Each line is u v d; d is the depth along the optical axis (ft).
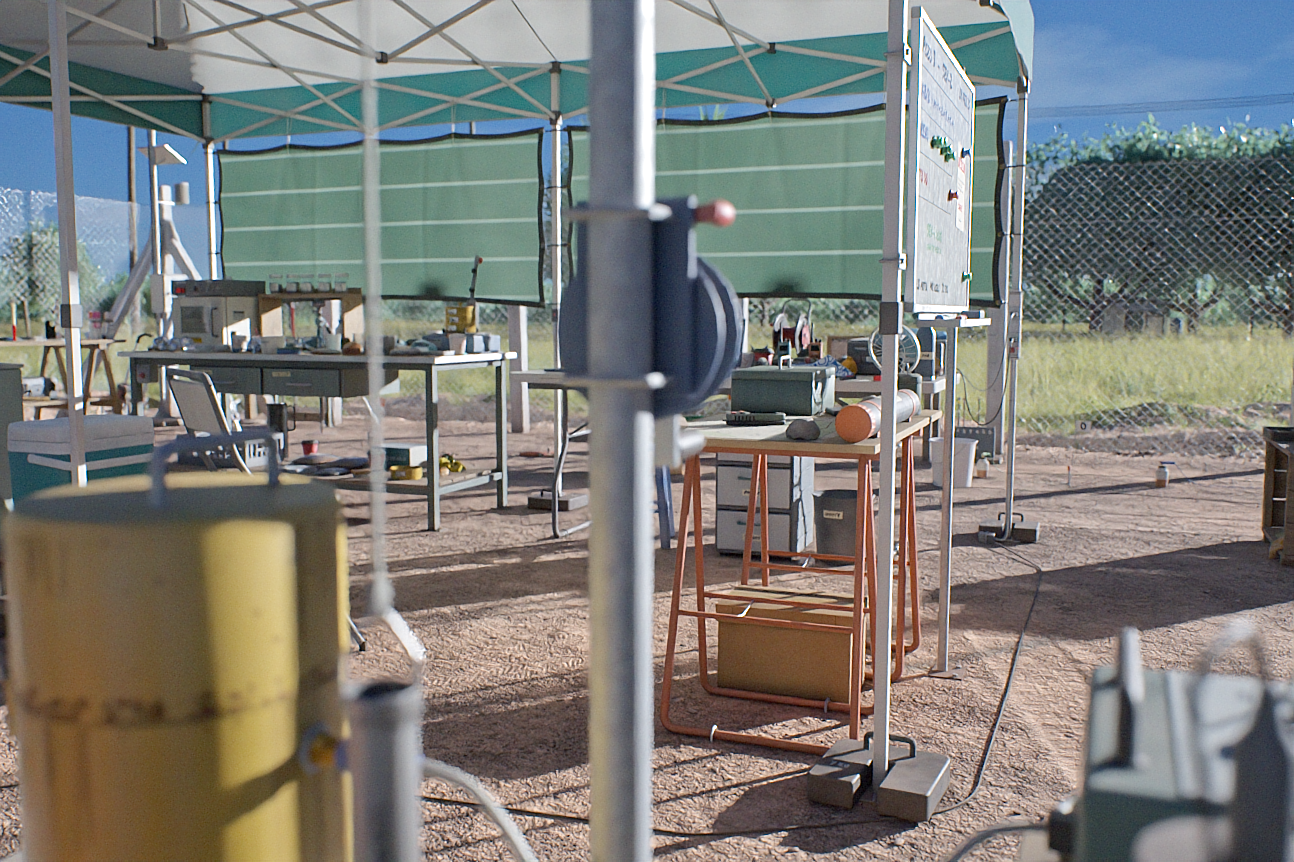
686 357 2.934
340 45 14.682
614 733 2.946
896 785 7.529
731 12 16.997
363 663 10.831
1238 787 1.480
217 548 2.368
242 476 2.924
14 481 11.578
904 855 6.997
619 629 2.916
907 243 7.647
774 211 17.605
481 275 19.746
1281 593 13.603
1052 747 8.744
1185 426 31.800
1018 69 16.290
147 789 2.369
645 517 2.924
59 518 2.357
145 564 2.321
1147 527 17.807
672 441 3.224
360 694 2.054
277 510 2.474
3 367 16.077
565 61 18.931
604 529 2.902
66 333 10.359
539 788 7.984
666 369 2.958
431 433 17.294
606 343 2.851
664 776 8.194
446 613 12.643
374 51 14.302
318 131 20.920
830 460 25.918
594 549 2.933
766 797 7.840
